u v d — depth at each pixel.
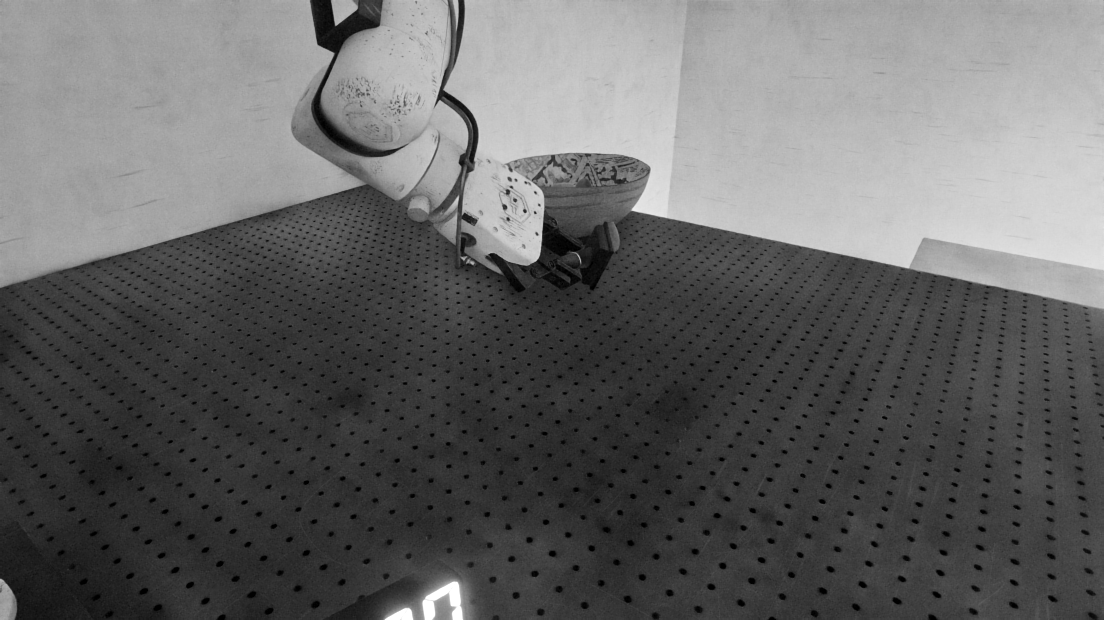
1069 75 2.266
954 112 2.518
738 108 3.036
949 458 0.616
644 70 2.827
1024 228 2.532
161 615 0.464
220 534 0.533
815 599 0.473
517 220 0.572
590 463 0.611
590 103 2.533
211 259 1.092
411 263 1.072
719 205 3.302
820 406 0.694
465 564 0.503
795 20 2.732
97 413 0.689
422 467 0.607
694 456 0.620
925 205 2.714
